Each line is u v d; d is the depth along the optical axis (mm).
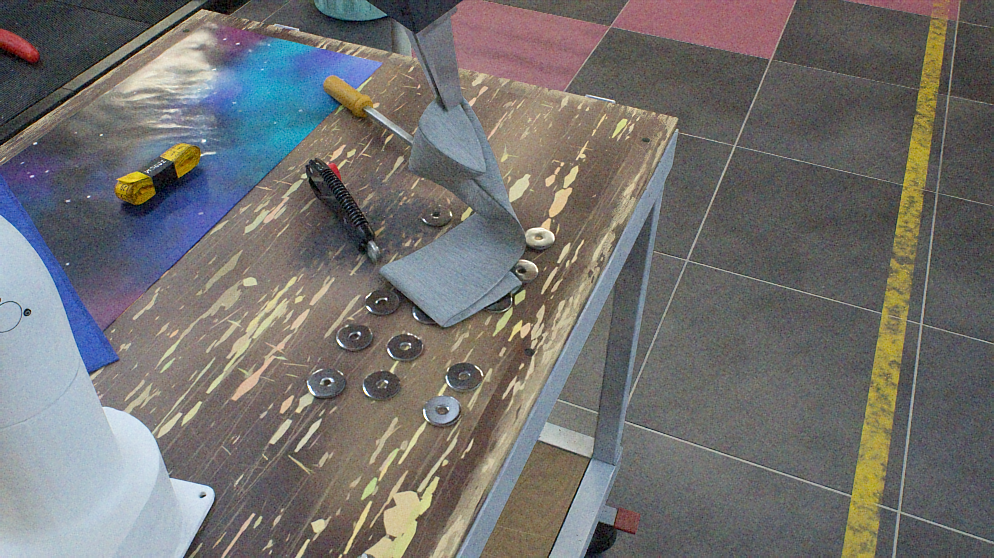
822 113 2547
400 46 2030
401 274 826
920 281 2039
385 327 795
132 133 1008
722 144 2427
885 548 1544
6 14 1232
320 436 708
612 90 2621
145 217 900
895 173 2342
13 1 1261
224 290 827
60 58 1148
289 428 713
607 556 1525
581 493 1387
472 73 1116
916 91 2641
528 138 1014
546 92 1086
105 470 562
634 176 964
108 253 860
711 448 1693
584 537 1332
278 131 1015
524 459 764
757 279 2039
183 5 1261
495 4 3009
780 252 2106
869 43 2849
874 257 2097
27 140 997
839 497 1618
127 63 1122
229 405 729
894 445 1703
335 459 692
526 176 961
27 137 1001
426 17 646
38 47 1168
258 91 1076
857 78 2690
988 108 2578
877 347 1887
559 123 1037
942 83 2676
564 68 2709
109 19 1226
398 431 712
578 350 856
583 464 1428
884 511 1598
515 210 918
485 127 1028
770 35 2879
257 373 754
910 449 1697
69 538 553
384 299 819
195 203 918
